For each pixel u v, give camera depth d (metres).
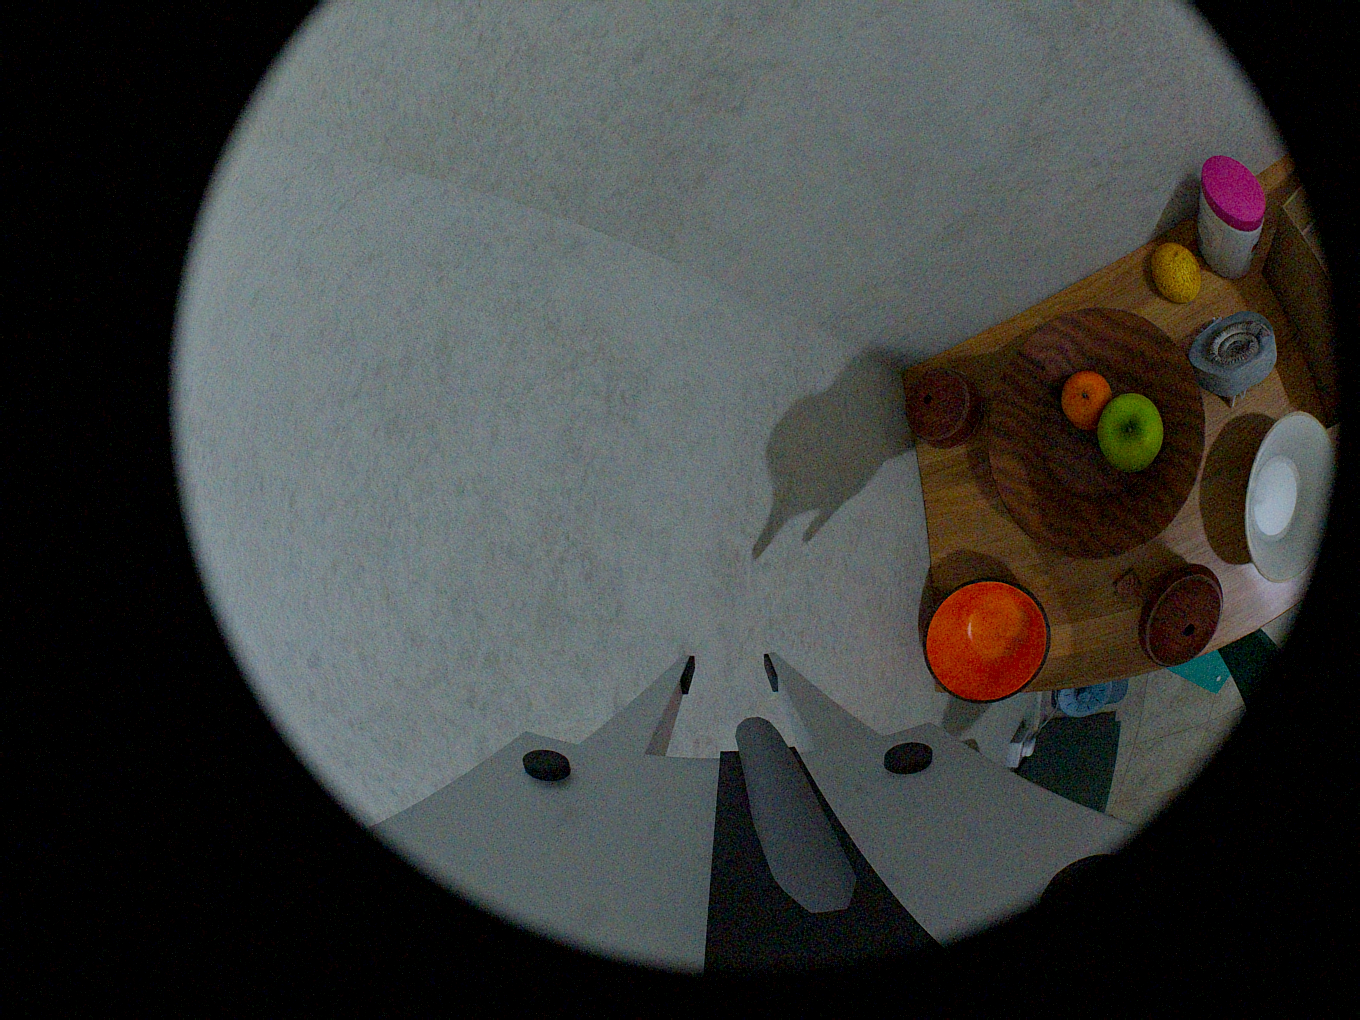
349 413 0.120
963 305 0.390
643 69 0.161
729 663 0.216
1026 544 0.319
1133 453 0.196
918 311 0.404
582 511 0.203
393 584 0.109
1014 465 0.321
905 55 0.150
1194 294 0.175
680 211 0.275
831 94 0.184
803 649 0.257
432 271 0.179
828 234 0.303
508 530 0.169
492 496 0.170
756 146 0.224
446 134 0.159
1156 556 0.182
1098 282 0.298
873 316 0.414
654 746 0.051
